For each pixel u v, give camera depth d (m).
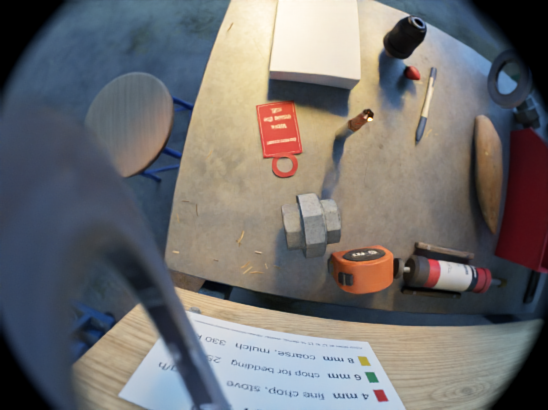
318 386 0.180
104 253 0.055
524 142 0.287
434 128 0.334
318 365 0.212
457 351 0.241
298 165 0.344
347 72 0.290
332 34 0.286
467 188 0.342
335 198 0.347
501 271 0.355
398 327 0.314
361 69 0.328
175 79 1.156
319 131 0.339
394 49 0.288
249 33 0.325
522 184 0.295
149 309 0.079
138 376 0.144
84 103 1.166
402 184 0.344
